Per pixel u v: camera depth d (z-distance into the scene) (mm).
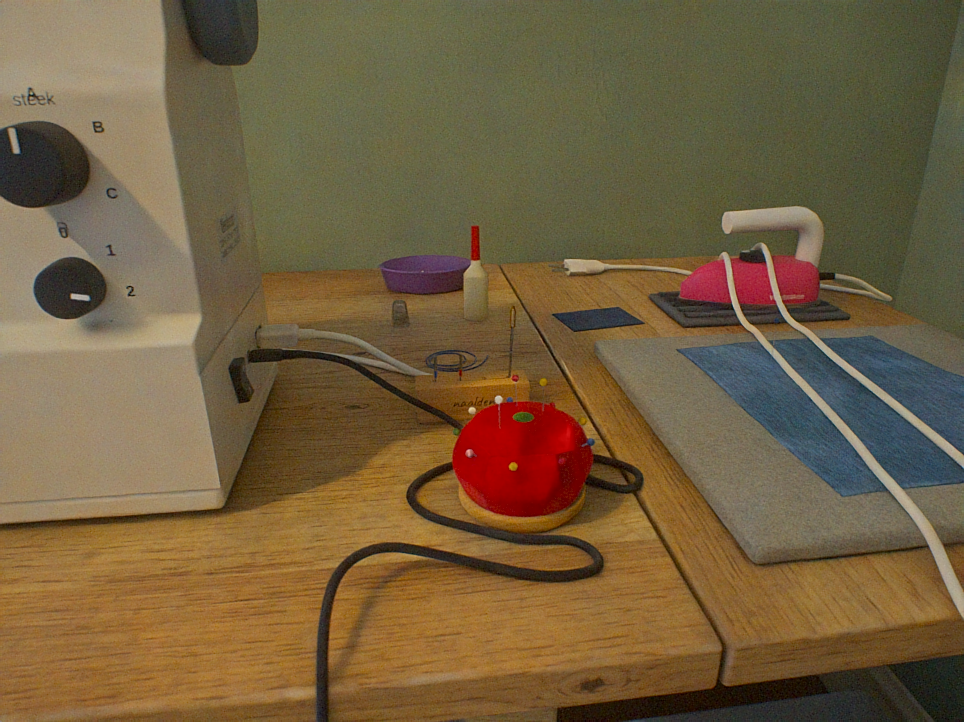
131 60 272
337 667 243
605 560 298
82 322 301
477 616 267
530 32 729
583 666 246
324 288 706
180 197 288
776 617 265
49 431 300
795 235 861
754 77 778
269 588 282
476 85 743
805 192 841
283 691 234
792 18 758
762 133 805
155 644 253
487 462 308
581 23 732
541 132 771
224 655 248
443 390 415
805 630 258
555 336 566
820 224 602
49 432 300
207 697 231
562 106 763
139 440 307
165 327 301
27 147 253
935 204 838
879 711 831
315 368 505
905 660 269
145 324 302
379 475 365
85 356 289
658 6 736
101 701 229
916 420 383
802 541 292
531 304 650
